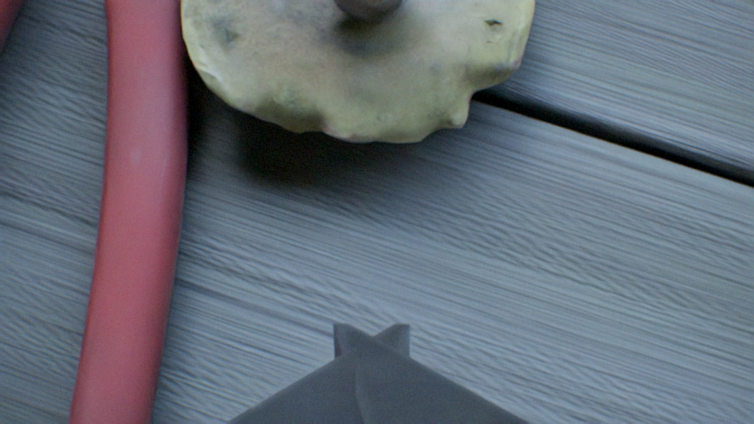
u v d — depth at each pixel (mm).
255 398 241
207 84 234
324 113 232
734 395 234
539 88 245
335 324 142
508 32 234
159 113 237
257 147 248
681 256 238
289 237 245
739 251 238
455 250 242
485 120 245
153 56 237
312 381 122
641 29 245
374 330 241
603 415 236
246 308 244
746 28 243
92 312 234
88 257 248
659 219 240
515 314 240
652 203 240
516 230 242
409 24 236
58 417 244
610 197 241
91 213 249
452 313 241
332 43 235
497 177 243
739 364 235
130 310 232
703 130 241
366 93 233
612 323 238
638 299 238
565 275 240
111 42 240
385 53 235
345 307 242
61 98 253
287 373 242
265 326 243
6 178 252
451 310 241
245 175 248
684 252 238
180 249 247
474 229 242
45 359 246
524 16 235
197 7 236
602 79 244
